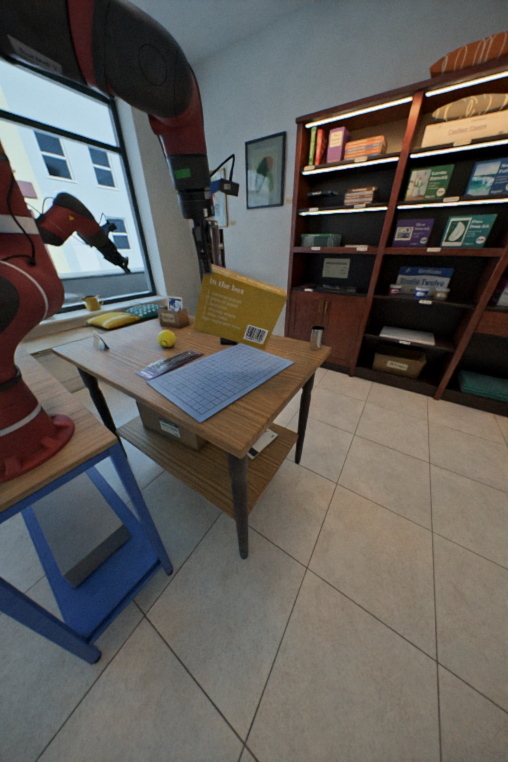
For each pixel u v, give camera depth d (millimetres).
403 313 2068
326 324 2170
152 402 656
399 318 2101
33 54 270
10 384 421
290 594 850
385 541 1003
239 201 2485
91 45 266
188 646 740
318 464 1354
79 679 683
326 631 769
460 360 1984
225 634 763
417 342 1845
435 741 599
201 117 417
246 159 2247
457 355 1708
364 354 2414
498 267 1409
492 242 1600
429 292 1841
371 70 1590
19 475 445
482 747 592
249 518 1086
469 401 1816
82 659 657
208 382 745
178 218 2827
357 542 1000
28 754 583
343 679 684
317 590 861
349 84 1675
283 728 615
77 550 762
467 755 583
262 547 982
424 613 808
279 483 1246
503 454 1423
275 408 632
